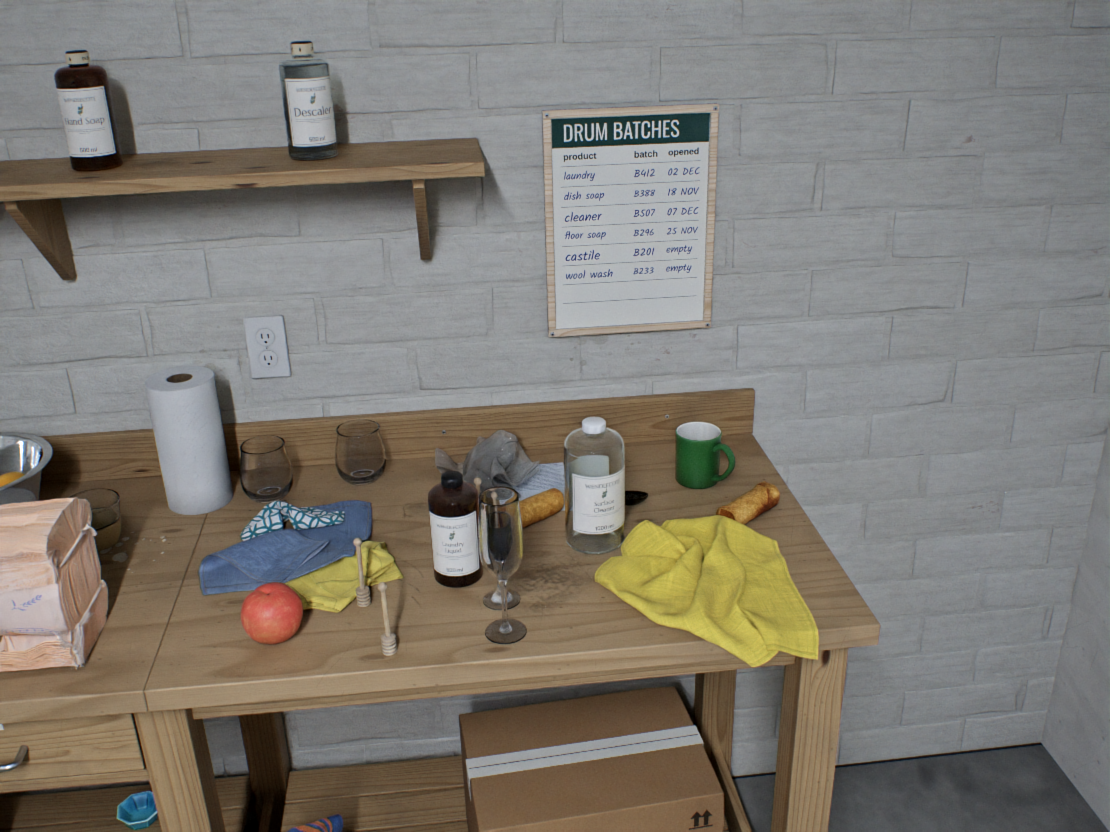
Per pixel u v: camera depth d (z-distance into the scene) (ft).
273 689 4.618
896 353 6.700
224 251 5.951
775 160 6.121
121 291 5.975
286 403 6.377
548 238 6.086
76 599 4.683
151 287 5.986
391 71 5.669
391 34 5.595
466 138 5.821
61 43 5.422
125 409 6.258
